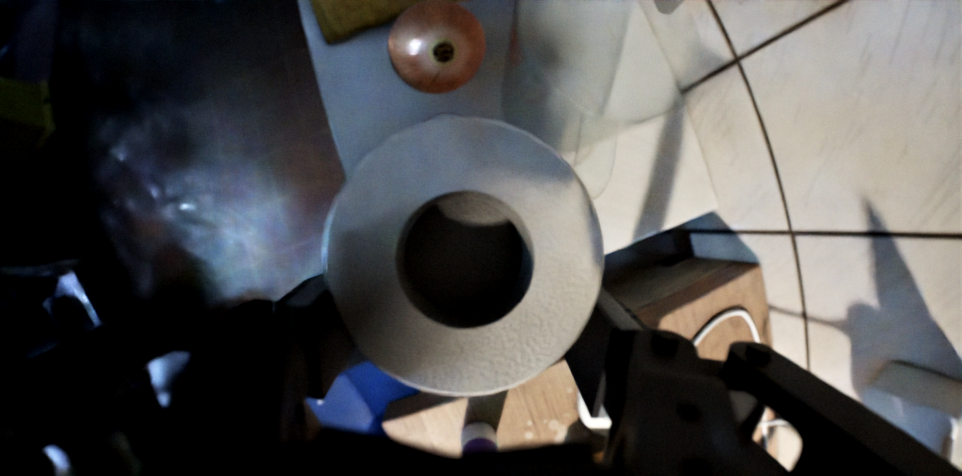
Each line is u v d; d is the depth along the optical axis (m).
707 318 0.301
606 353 0.071
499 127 0.077
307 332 0.068
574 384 0.293
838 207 0.201
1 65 0.852
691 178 0.342
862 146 0.164
